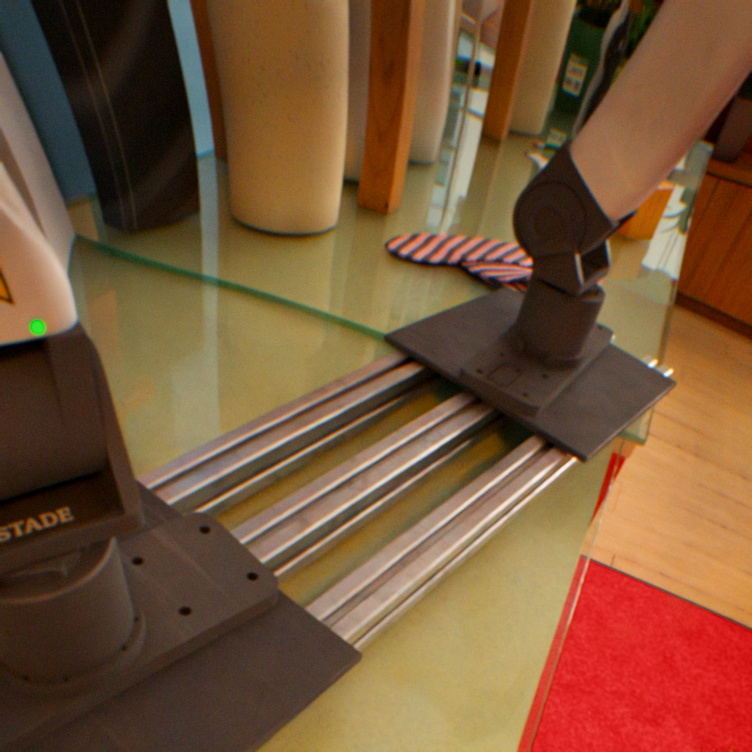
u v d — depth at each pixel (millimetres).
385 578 370
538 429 469
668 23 351
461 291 674
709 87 353
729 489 2263
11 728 255
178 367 499
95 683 269
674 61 355
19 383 184
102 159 566
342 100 593
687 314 3189
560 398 498
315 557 398
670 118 363
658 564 1937
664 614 1811
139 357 498
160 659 290
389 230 743
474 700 378
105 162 566
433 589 421
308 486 392
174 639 293
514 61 1011
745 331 3187
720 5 344
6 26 1774
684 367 2768
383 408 484
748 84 2704
